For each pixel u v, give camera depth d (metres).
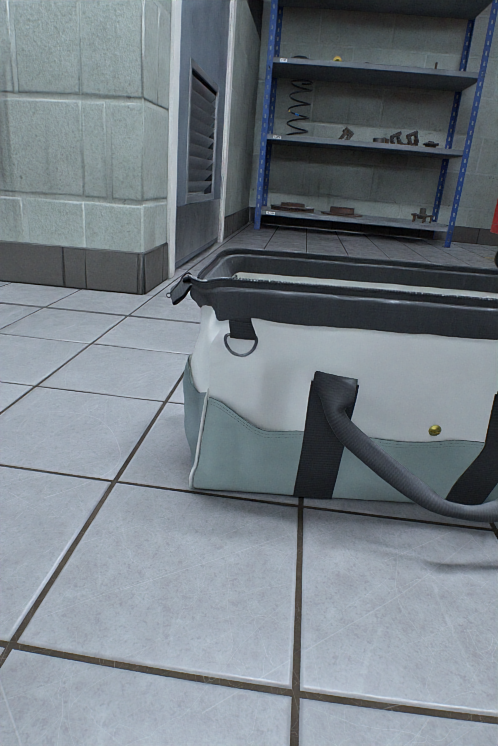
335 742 0.280
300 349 0.435
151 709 0.291
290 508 0.486
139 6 1.020
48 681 0.301
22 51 1.076
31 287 1.244
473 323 0.423
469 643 0.351
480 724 0.295
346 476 0.485
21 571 0.383
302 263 0.598
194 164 1.757
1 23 1.059
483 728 0.292
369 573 0.411
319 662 0.329
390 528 0.468
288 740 0.280
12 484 0.485
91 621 0.346
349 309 0.420
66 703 0.289
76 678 0.305
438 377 0.444
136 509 0.466
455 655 0.341
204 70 1.643
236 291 0.417
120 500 0.477
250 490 0.499
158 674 0.314
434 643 0.349
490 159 3.118
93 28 1.044
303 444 0.468
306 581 0.398
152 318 1.065
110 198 1.178
